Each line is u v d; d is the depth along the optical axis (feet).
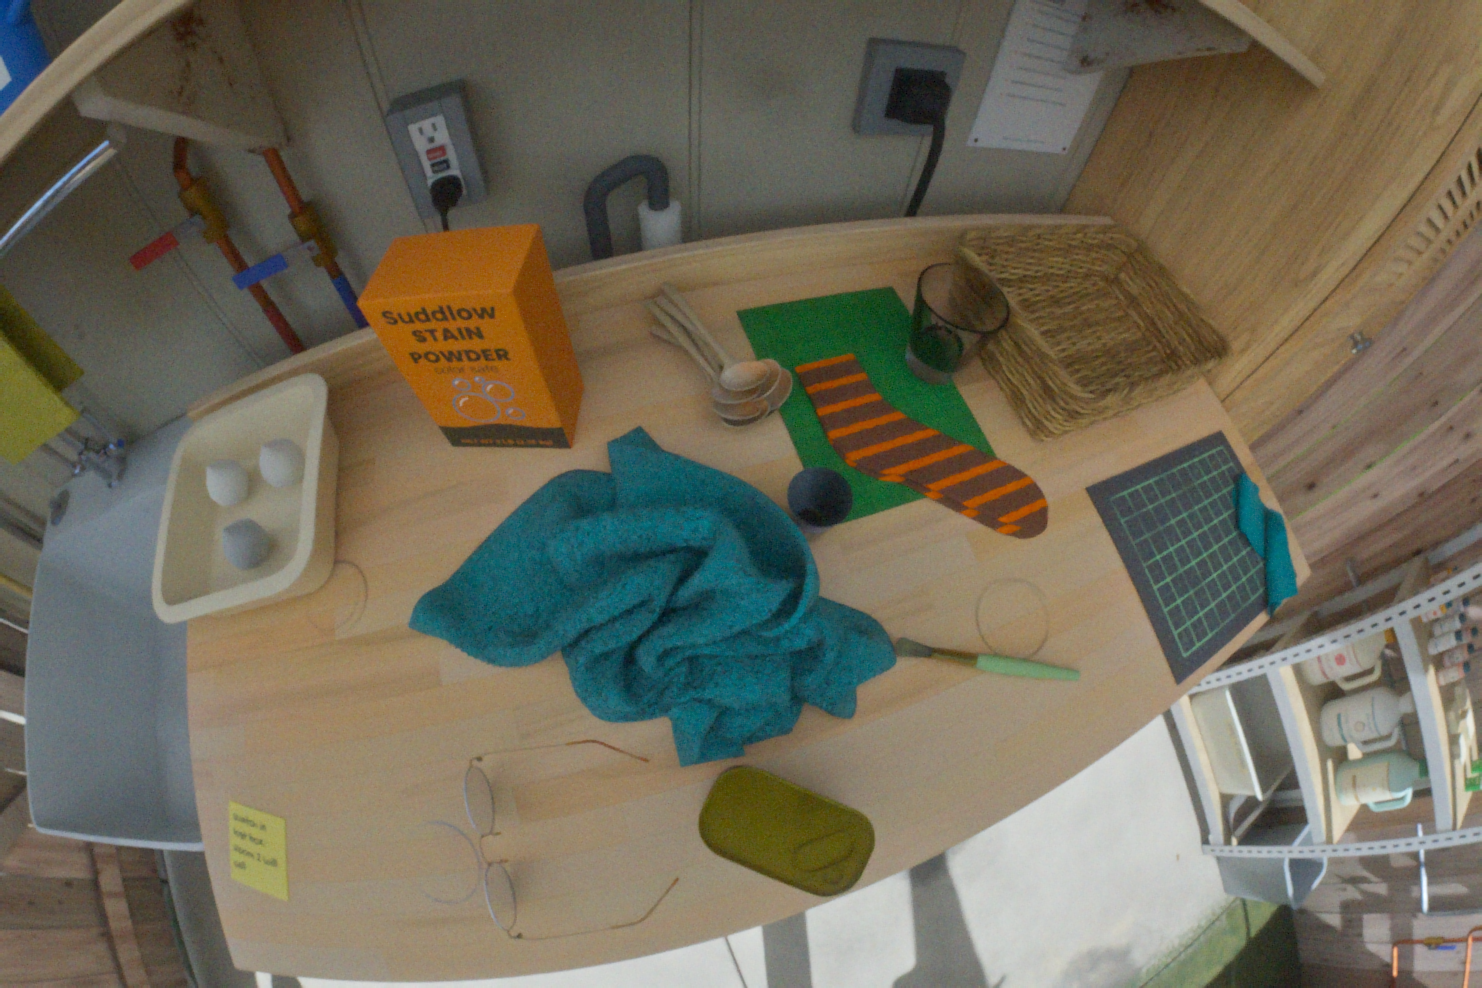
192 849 0.896
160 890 2.177
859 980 3.031
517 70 1.255
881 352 1.773
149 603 1.971
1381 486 2.350
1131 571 1.458
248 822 0.914
